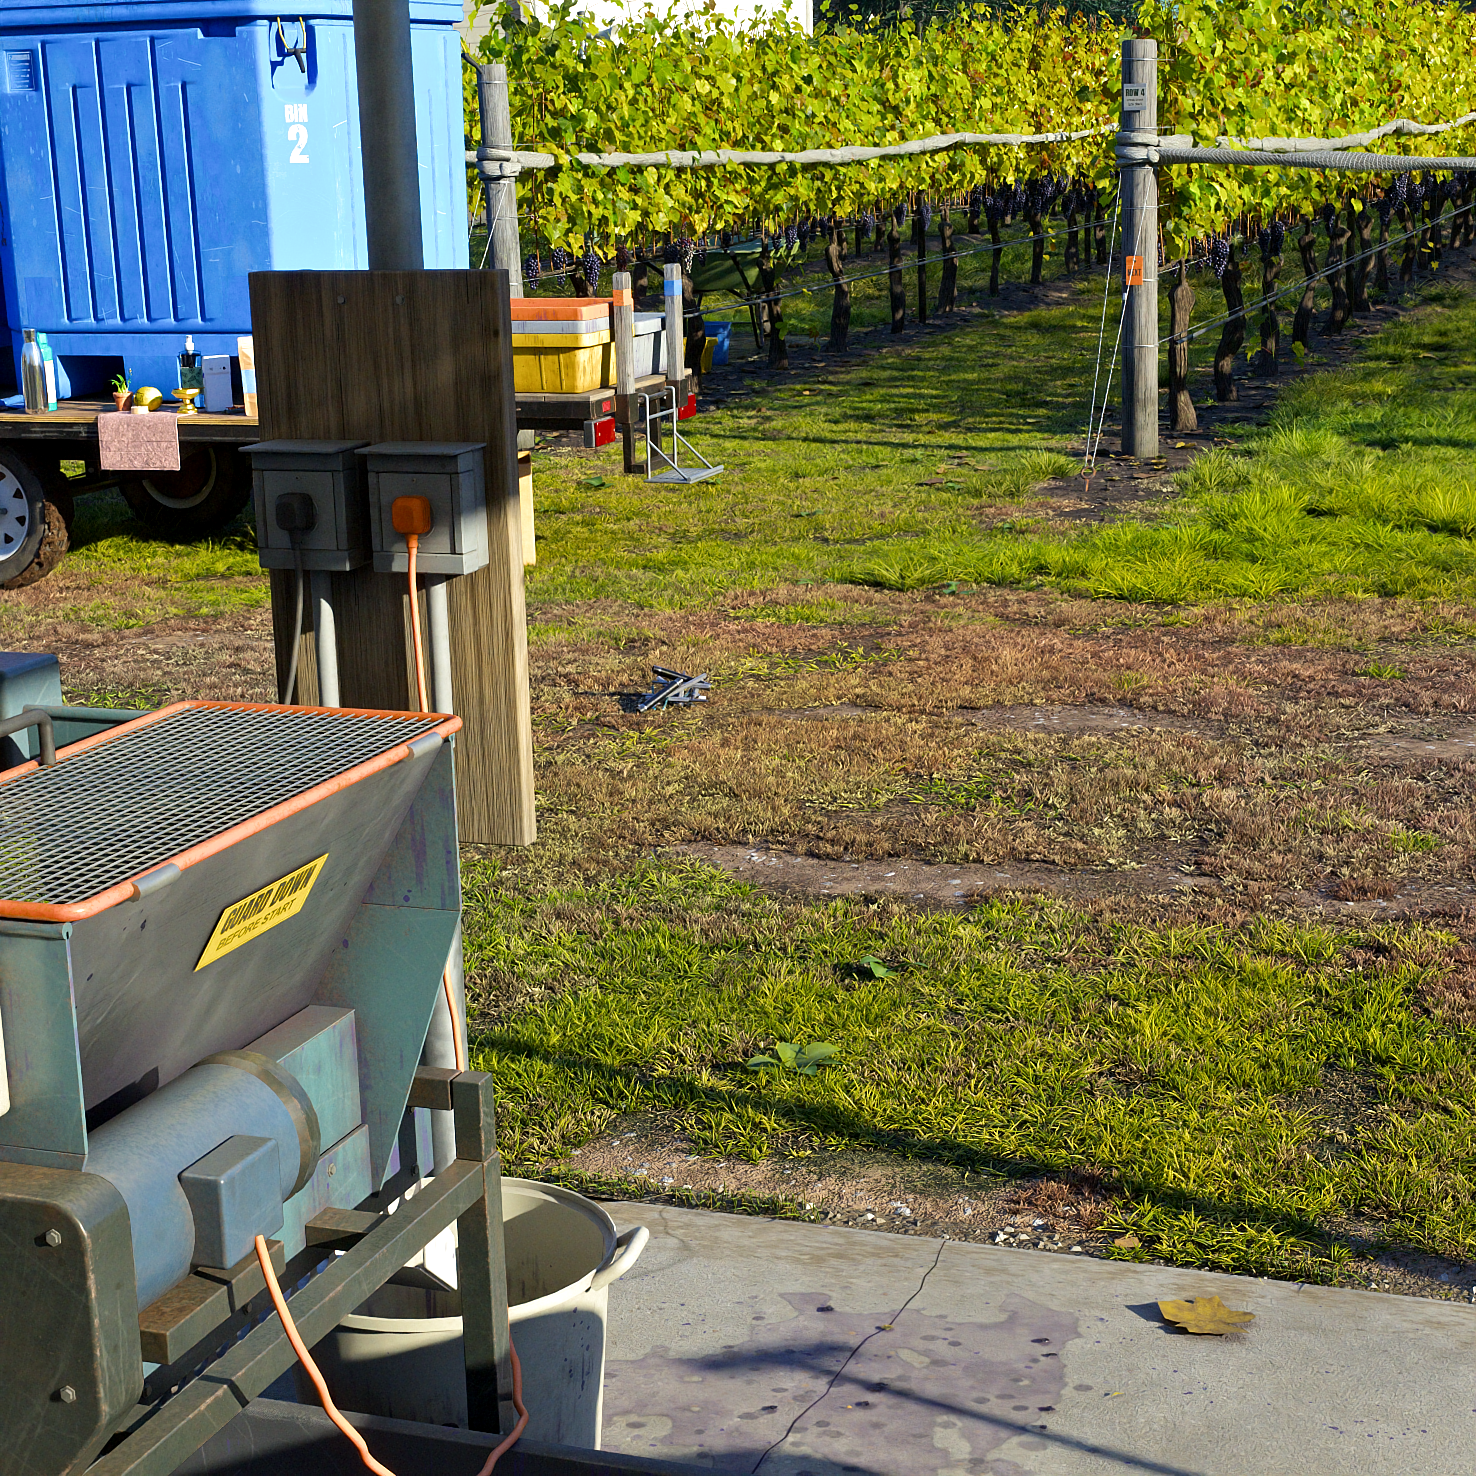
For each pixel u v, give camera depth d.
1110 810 5.339
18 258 8.198
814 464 10.685
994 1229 3.408
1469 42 22.108
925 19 47.682
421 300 2.812
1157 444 10.601
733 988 4.336
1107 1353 3.045
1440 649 6.848
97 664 7.140
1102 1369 3.006
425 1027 2.300
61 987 1.722
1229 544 8.434
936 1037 4.076
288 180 7.866
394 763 2.140
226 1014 2.138
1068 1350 3.055
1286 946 4.443
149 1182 1.809
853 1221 3.438
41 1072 1.744
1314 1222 3.355
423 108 8.441
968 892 4.813
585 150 11.853
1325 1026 4.050
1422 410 11.715
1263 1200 3.417
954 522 9.054
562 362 8.110
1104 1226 3.385
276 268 7.907
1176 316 11.250
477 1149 2.353
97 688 6.821
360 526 2.870
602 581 8.090
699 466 10.721
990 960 4.446
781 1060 3.989
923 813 5.385
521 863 5.096
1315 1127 3.693
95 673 7.003
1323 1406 2.908
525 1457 2.311
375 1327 2.565
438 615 2.853
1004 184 19.255
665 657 6.991
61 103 8.015
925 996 4.284
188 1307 1.852
